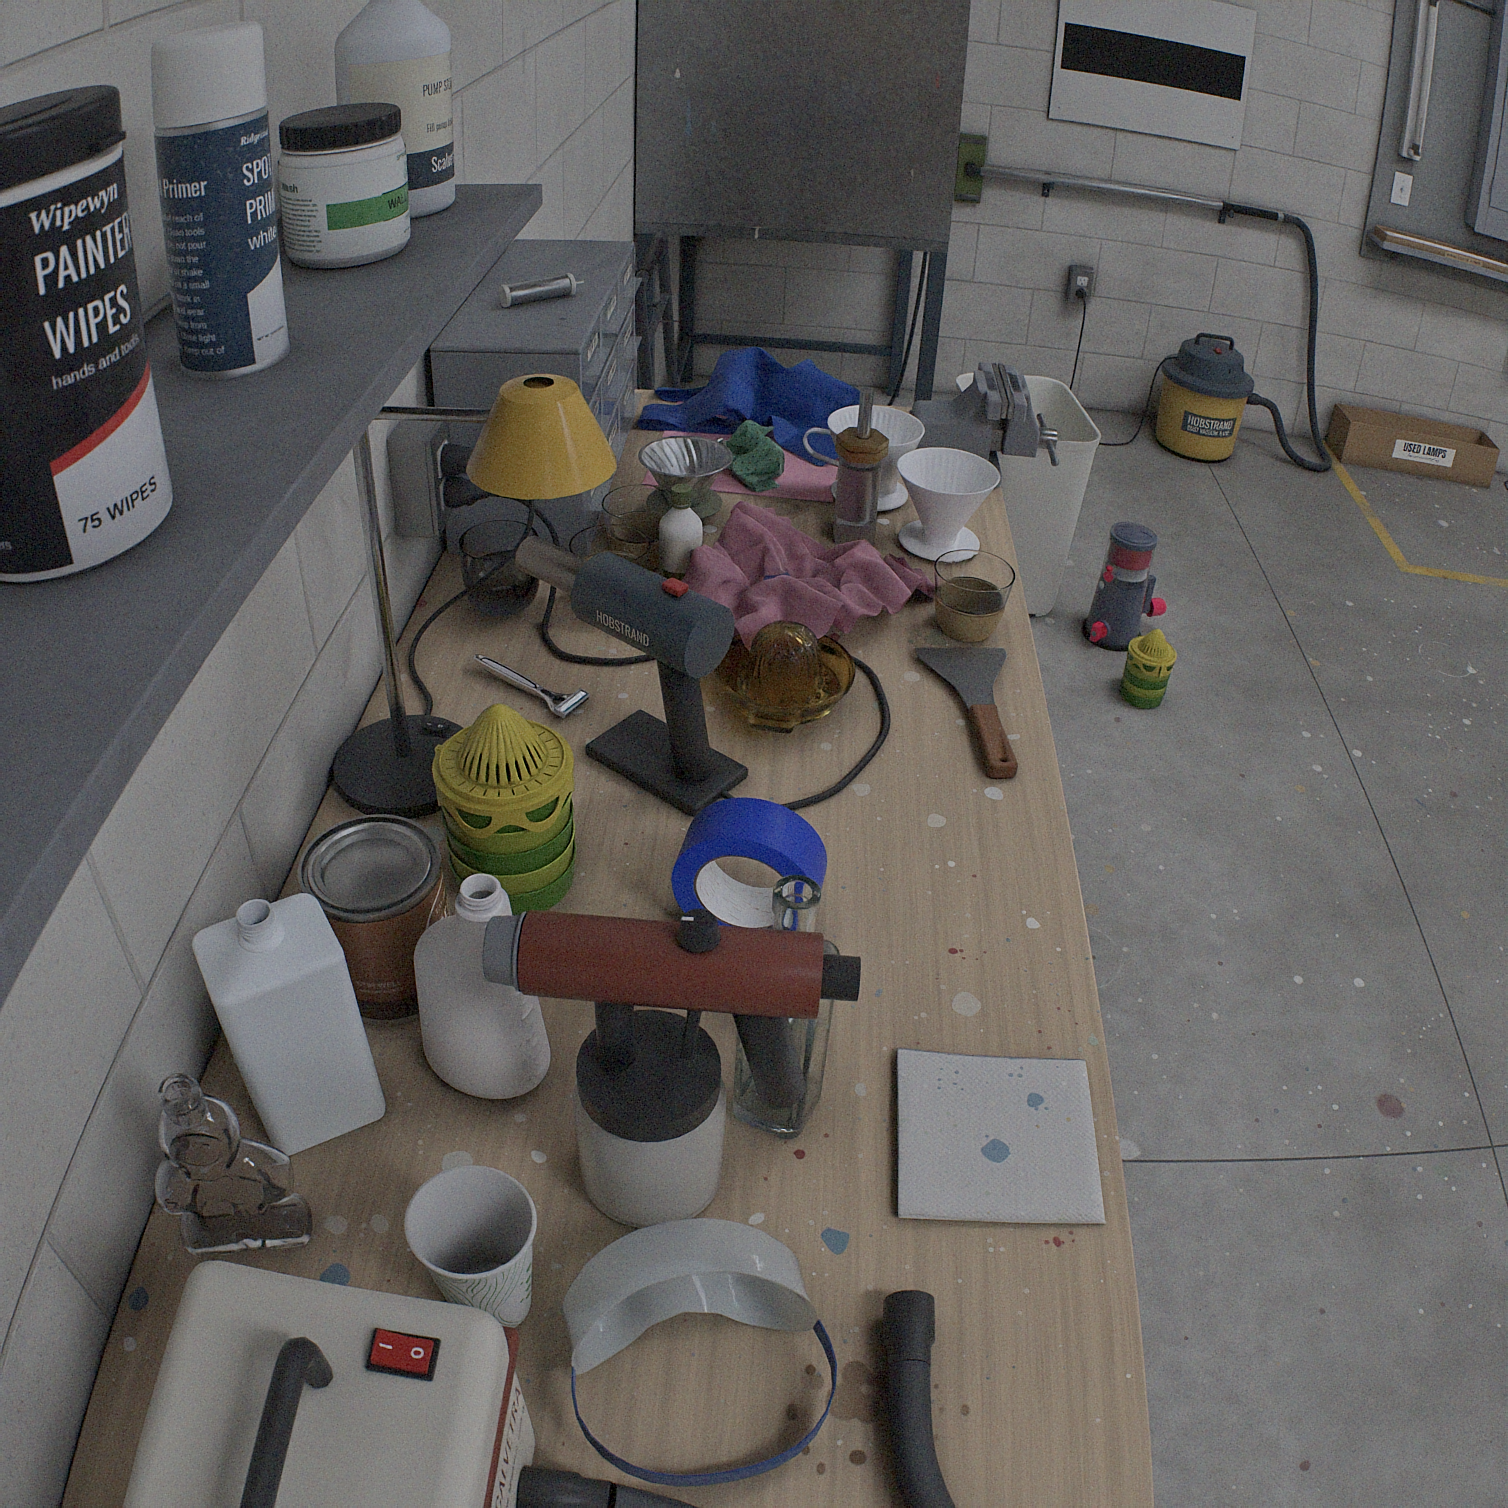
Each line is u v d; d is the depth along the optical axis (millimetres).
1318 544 3531
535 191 967
